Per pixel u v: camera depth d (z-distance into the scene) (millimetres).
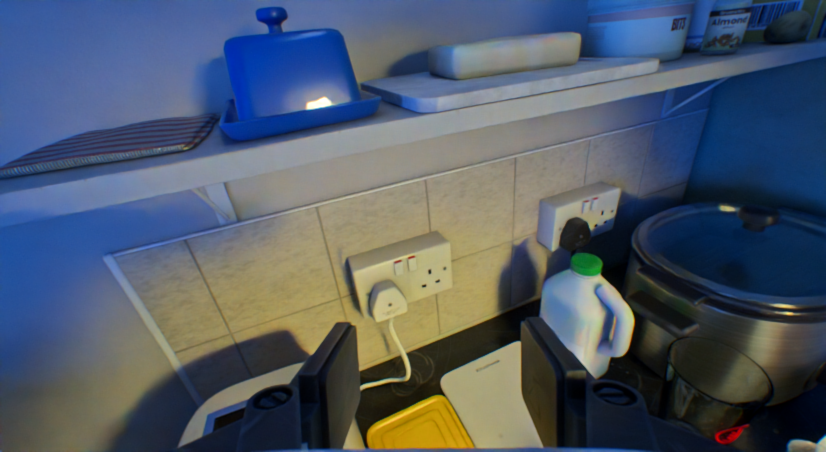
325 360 98
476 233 571
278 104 237
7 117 310
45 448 444
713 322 429
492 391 519
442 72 343
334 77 247
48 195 186
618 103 588
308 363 96
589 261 480
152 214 384
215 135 261
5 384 396
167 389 477
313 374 90
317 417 89
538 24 472
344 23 381
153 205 380
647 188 703
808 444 435
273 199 429
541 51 327
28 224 346
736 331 417
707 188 720
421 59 430
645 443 65
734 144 657
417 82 338
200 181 211
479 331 649
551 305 513
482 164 519
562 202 577
